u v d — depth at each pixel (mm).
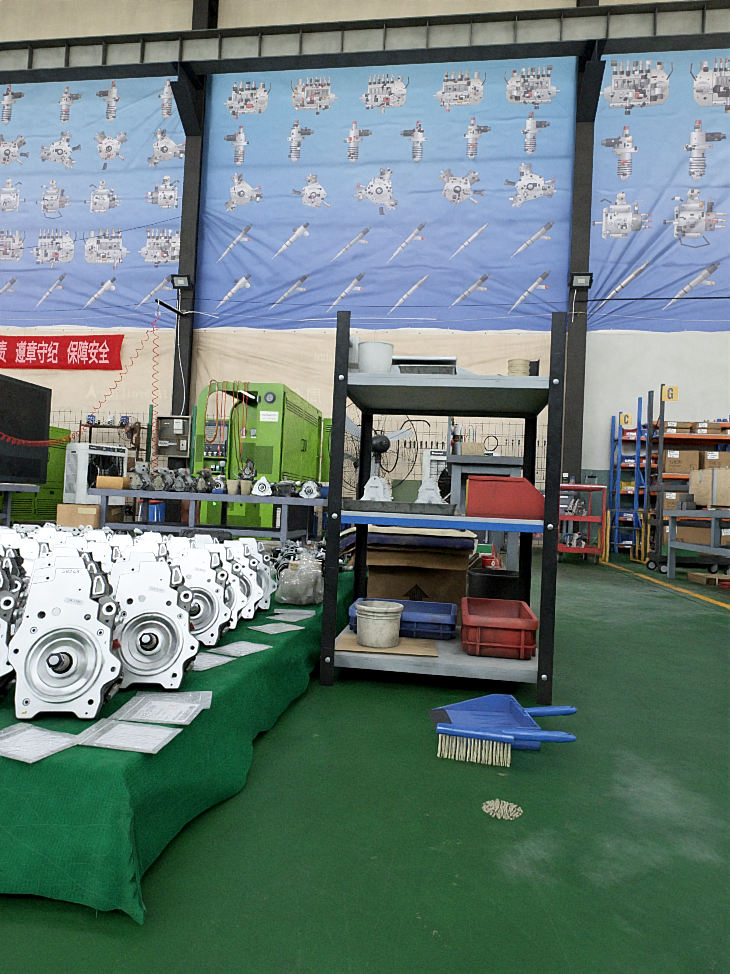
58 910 791
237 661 1439
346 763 1280
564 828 1057
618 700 1807
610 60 9602
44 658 1031
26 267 10790
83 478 8404
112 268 10595
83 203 10667
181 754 1005
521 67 9777
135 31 10743
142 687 1213
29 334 10799
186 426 9946
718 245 9279
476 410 2351
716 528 4612
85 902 782
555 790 1200
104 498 5060
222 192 10374
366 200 9996
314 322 10085
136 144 10589
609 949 767
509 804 1131
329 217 10075
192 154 10100
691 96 9392
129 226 10556
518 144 9726
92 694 1027
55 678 1024
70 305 10667
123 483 5086
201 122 10097
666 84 9461
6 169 10885
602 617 3268
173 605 1242
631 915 834
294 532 5115
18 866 797
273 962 719
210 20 10545
